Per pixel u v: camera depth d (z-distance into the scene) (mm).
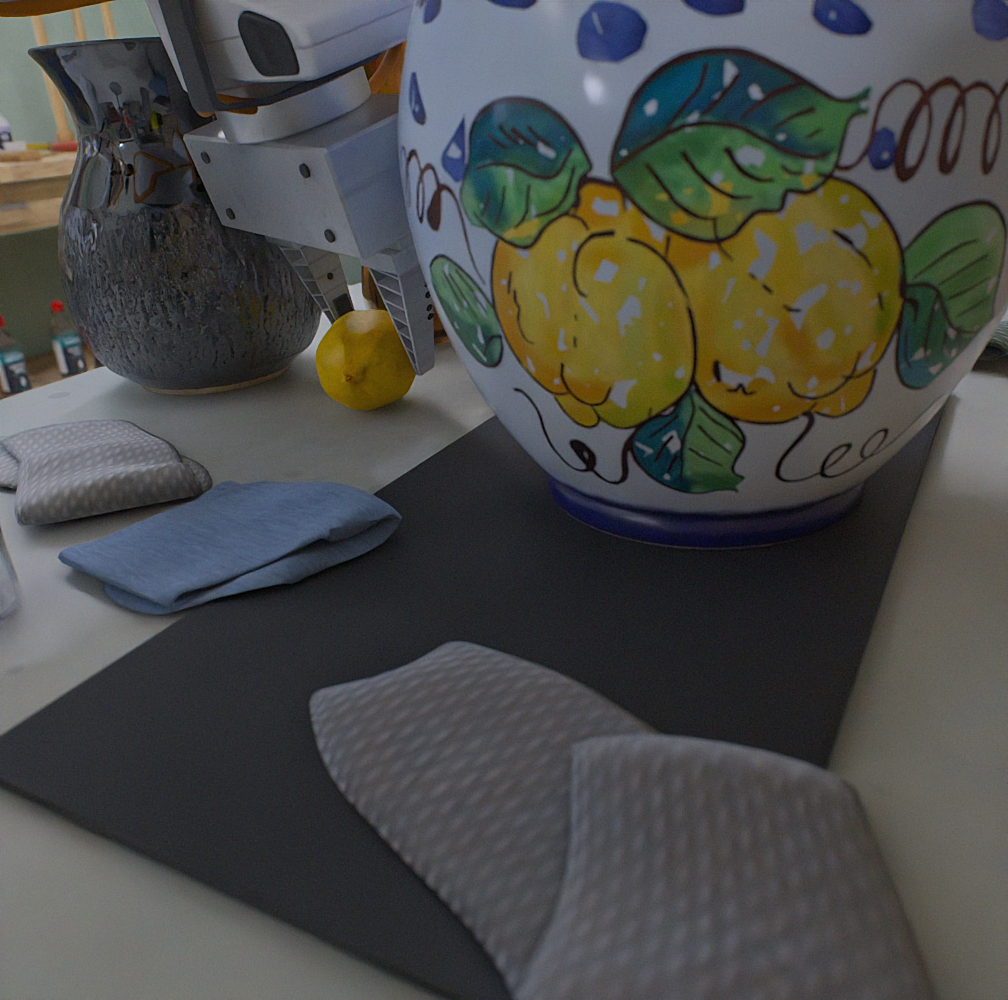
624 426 277
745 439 270
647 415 270
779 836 190
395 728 232
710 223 229
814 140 219
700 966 154
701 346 249
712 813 195
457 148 259
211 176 460
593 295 250
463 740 227
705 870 180
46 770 233
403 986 177
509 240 256
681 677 253
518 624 283
